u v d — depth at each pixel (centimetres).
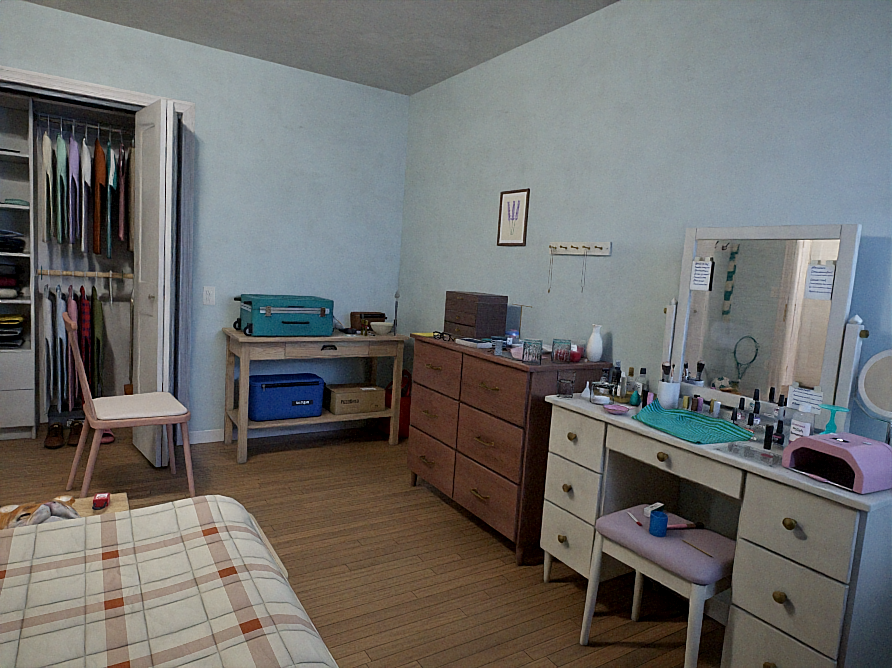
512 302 314.0
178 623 98.9
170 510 136.7
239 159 358.8
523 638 193.6
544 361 242.8
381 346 376.5
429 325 390.0
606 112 257.3
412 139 410.4
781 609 148.0
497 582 227.2
